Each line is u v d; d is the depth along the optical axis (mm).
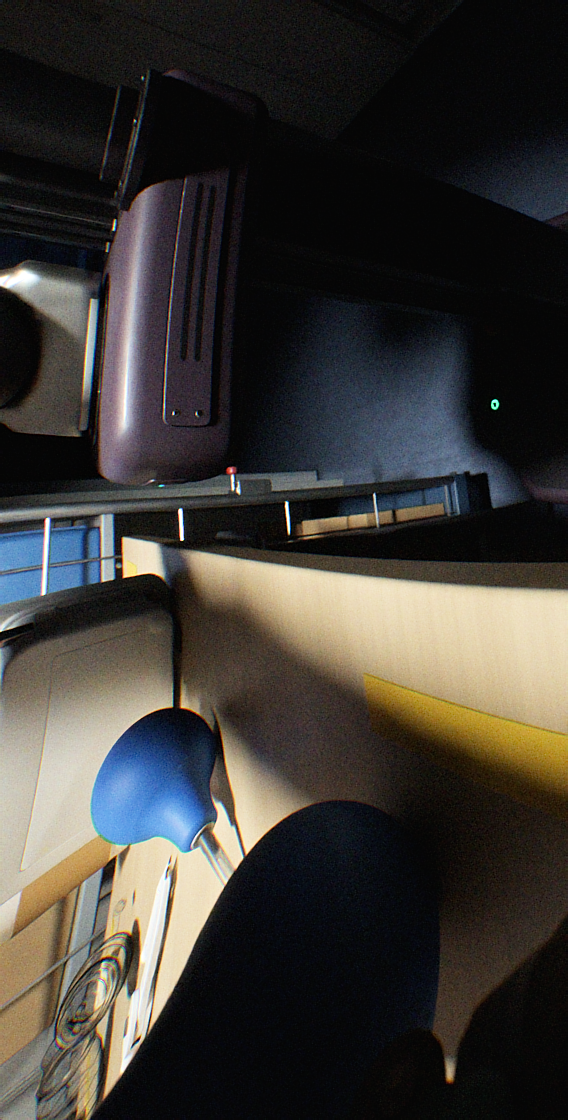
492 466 1293
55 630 258
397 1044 66
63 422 342
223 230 283
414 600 122
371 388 1736
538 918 85
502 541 1244
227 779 229
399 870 95
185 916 265
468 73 1522
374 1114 60
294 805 168
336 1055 74
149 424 241
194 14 1251
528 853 88
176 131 266
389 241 490
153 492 1348
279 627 183
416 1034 67
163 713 234
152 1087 73
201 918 242
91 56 1296
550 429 853
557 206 1216
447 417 1435
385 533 822
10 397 306
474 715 103
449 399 1436
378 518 982
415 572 139
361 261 477
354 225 463
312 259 464
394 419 1621
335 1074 73
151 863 355
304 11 1330
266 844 97
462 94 1532
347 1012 76
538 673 92
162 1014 81
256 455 2517
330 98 1704
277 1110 70
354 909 85
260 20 1325
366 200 476
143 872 374
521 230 642
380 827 103
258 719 199
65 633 258
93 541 650
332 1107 72
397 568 151
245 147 298
